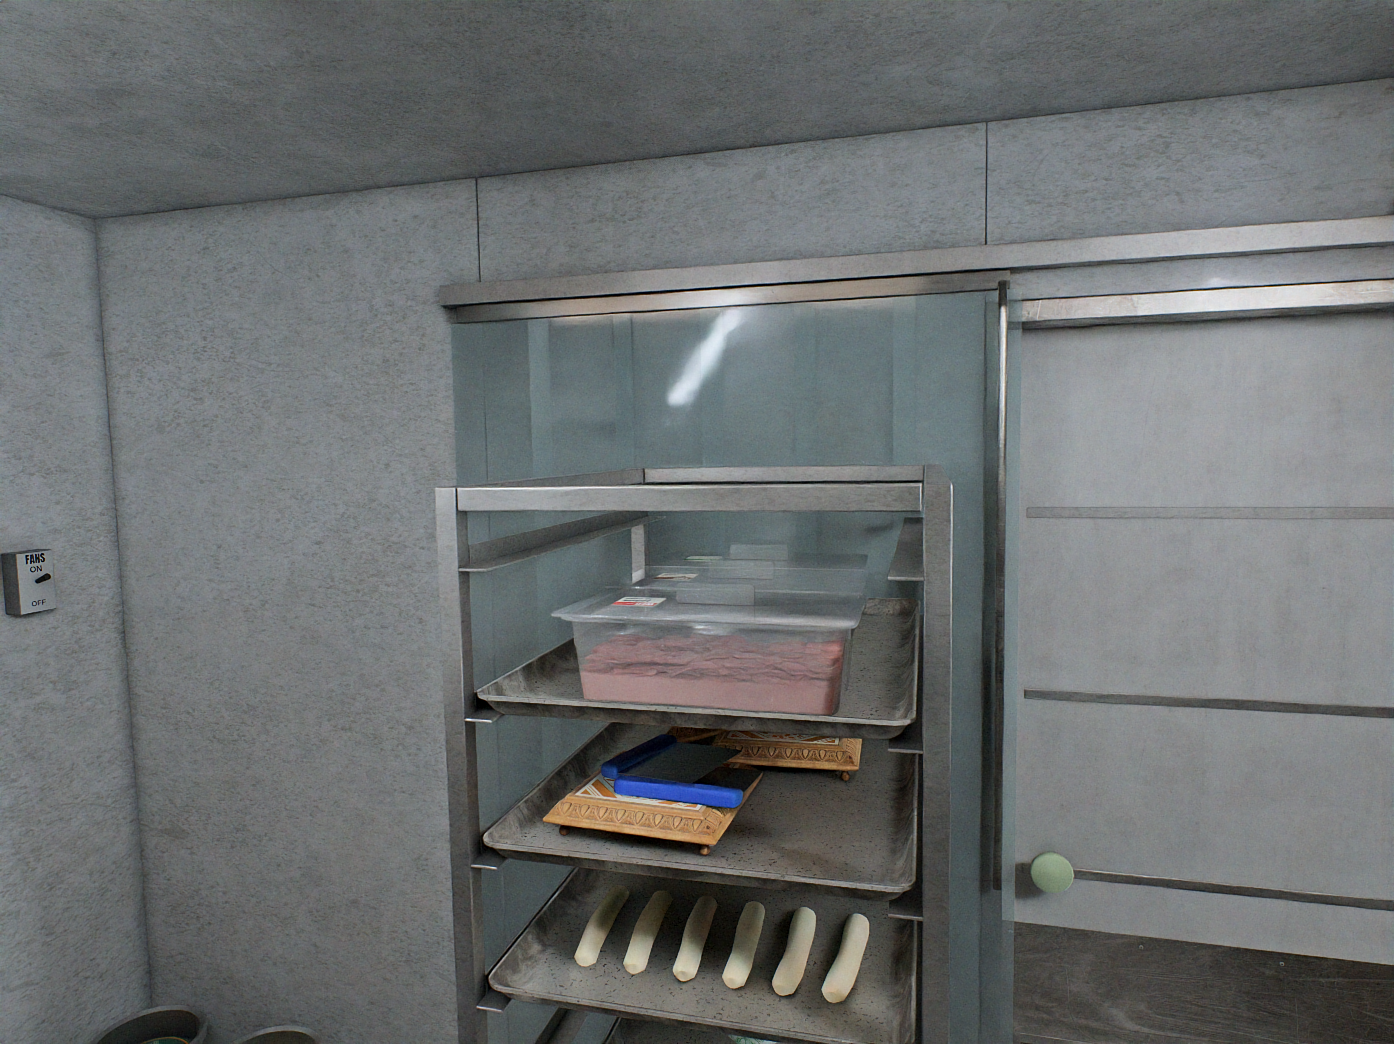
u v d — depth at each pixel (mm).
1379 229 1262
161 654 1948
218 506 1874
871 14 1054
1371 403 1404
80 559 1868
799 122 1406
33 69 1159
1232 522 1471
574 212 1611
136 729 1985
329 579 1817
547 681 1077
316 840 1881
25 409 1753
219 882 1960
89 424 1888
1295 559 1451
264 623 1868
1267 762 1488
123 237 1878
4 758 1716
